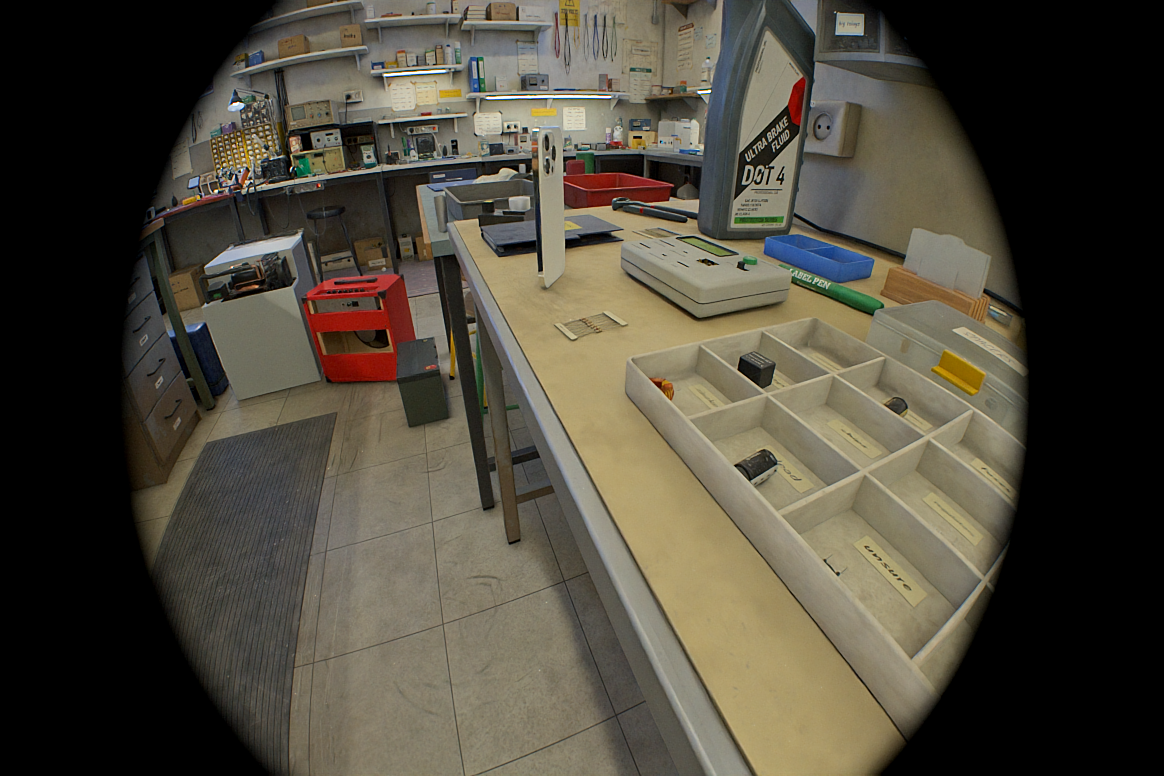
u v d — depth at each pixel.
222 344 1.683
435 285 3.070
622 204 0.838
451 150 3.607
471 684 0.856
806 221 0.692
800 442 0.210
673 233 0.668
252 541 1.149
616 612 0.166
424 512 1.266
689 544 0.176
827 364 0.296
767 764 0.108
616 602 0.163
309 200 3.339
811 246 0.557
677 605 0.154
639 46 3.753
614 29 3.611
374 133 3.029
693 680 0.131
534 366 0.309
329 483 1.370
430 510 1.273
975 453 0.208
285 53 2.626
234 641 0.886
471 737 0.768
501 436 0.983
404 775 0.702
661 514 0.191
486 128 3.626
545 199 0.411
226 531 1.175
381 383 1.915
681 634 0.144
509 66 3.460
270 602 0.988
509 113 3.642
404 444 1.541
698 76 3.475
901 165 0.538
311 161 2.897
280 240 1.952
